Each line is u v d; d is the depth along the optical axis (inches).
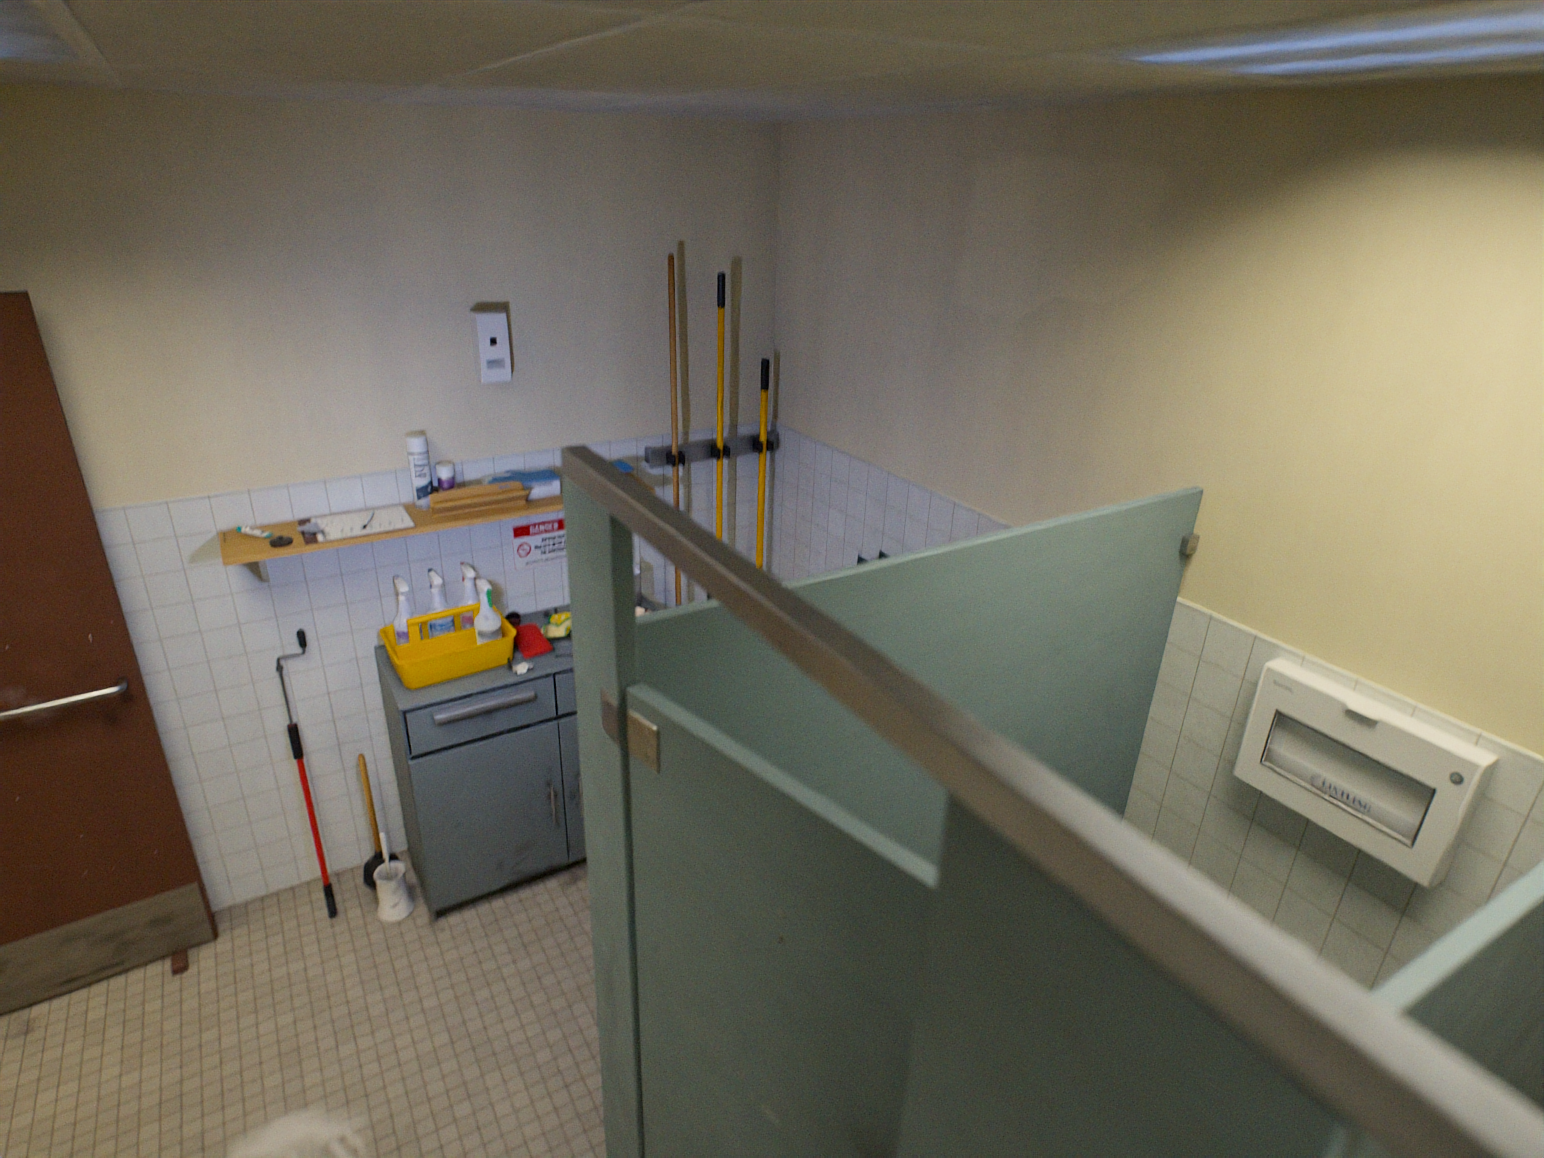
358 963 116.83
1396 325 64.32
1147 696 87.60
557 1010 110.86
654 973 53.83
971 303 99.80
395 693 111.37
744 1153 51.72
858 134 110.89
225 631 111.84
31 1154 93.73
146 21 45.86
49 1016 108.81
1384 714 68.45
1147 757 90.25
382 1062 104.00
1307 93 66.48
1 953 105.69
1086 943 20.78
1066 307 88.82
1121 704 85.68
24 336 86.59
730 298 130.46
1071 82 66.80
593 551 46.47
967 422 103.88
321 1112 98.40
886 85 71.85
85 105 87.66
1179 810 88.10
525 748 119.48
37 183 87.98
